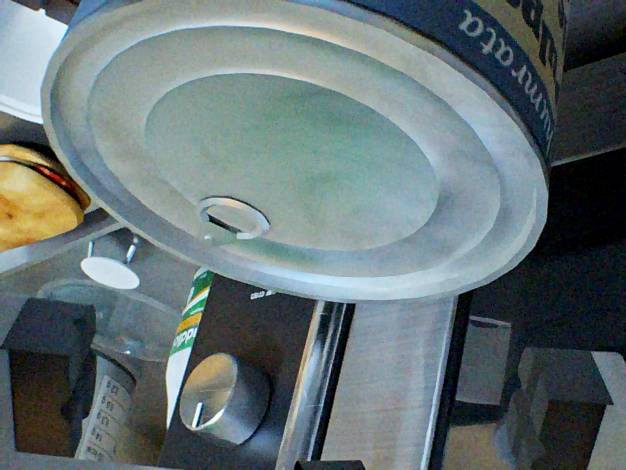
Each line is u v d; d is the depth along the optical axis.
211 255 0.347
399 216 0.302
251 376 0.440
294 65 0.246
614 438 0.131
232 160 0.290
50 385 0.124
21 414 0.126
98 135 0.290
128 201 0.324
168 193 0.314
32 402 0.125
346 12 0.221
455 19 0.236
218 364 0.444
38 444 0.128
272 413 0.438
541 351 0.142
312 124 0.267
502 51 0.247
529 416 0.143
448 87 0.243
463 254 0.313
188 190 0.310
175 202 0.319
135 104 0.273
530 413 0.144
